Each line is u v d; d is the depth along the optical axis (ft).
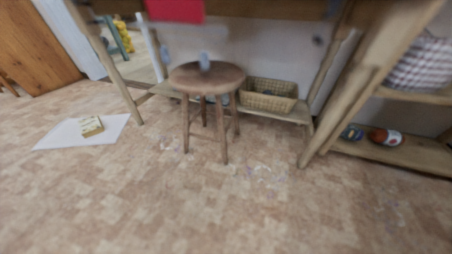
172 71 1.926
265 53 2.824
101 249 1.690
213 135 3.120
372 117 2.981
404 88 1.819
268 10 2.242
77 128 3.173
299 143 2.996
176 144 2.910
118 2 2.322
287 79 3.014
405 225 1.933
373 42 1.196
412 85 1.771
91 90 4.472
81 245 1.713
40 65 4.071
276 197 2.172
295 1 2.085
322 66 2.486
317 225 1.913
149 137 3.039
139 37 10.231
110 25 5.577
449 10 1.842
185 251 1.691
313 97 2.860
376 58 1.249
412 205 2.125
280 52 2.733
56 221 1.888
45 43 4.068
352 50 2.390
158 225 1.878
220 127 2.078
